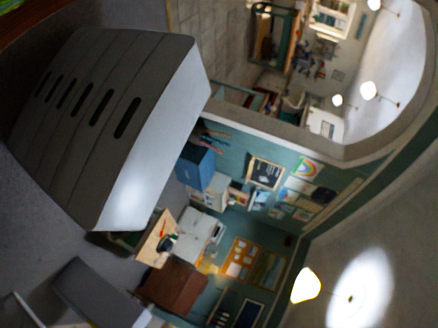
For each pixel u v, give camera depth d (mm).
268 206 3841
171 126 872
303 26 5153
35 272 1187
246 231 4457
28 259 1115
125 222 780
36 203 1156
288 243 4238
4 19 183
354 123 4615
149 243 1971
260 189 3490
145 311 1474
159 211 2100
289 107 6255
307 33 5729
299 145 2322
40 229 1221
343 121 5650
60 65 916
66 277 1471
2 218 880
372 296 1507
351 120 4943
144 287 3352
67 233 1520
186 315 3228
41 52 876
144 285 3377
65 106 801
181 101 871
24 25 225
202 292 3521
